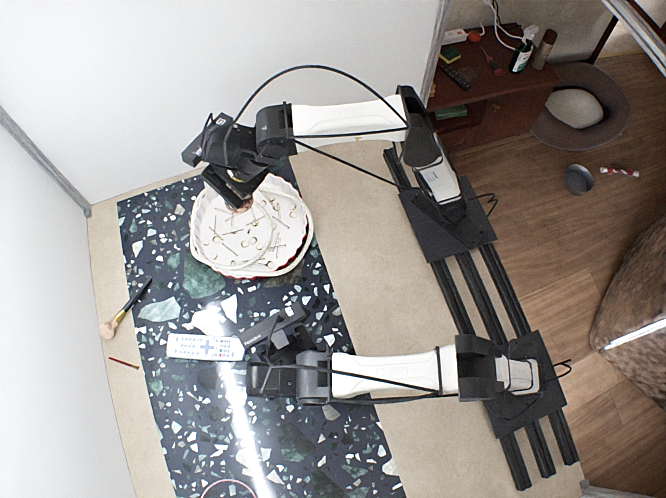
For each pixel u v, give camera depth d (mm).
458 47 1845
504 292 1054
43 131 863
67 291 930
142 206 1169
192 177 1202
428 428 967
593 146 2203
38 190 898
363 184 1195
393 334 1048
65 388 785
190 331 1046
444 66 1776
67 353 842
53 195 975
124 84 851
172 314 1060
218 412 977
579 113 2277
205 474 923
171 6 726
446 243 1094
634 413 1729
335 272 1104
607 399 1760
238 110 1061
